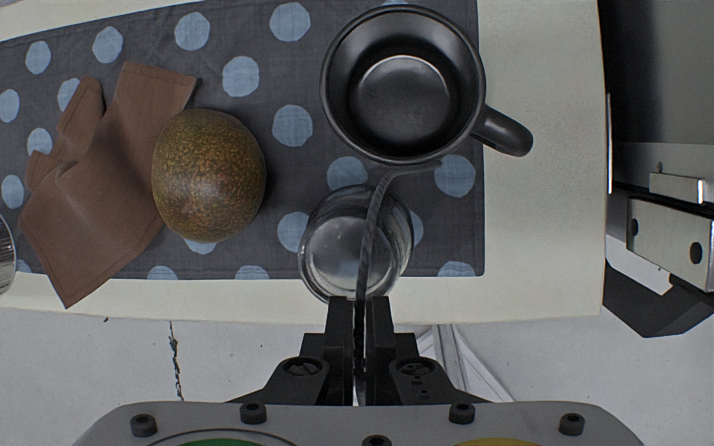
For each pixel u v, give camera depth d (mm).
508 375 1319
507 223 363
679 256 260
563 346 1295
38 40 378
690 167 262
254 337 1372
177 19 365
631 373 1286
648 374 1281
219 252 385
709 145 238
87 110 363
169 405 92
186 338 1393
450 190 363
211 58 367
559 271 363
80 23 373
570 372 1302
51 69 380
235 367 1390
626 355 1281
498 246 365
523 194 359
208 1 361
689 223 248
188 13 364
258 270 384
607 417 83
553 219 359
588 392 1304
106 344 1425
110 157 350
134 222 364
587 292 363
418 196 366
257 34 361
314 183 371
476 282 370
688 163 264
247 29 362
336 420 87
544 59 345
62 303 403
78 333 1432
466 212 364
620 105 369
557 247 361
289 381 116
